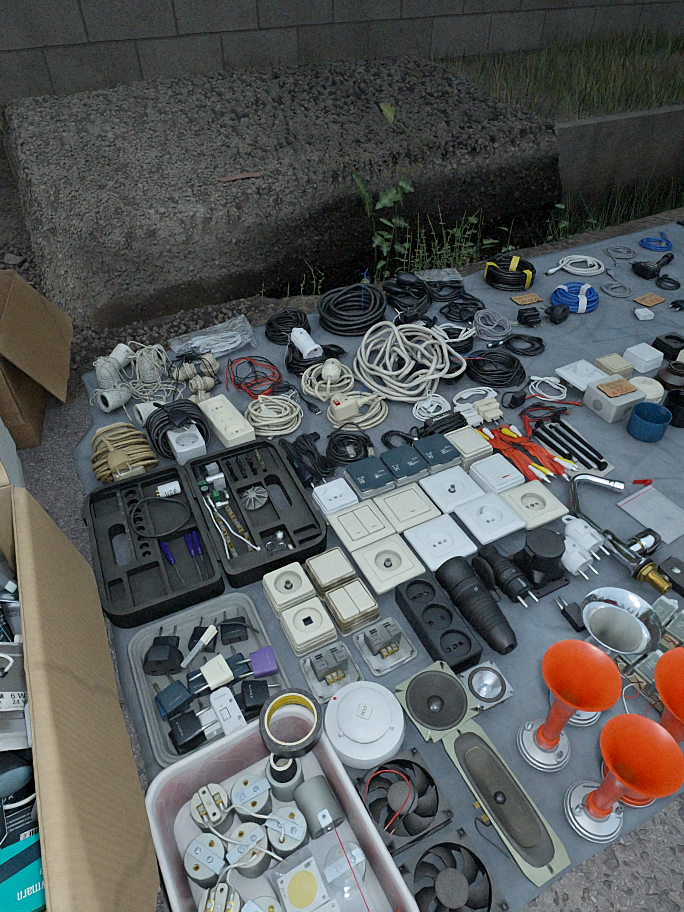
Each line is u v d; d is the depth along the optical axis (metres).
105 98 1.939
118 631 0.798
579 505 0.933
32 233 1.688
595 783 0.634
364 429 1.107
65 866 0.381
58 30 2.448
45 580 0.579
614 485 0.963
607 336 1.352
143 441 1.018
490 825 0.617
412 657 0.759
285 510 0.926
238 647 0.774
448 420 1.066
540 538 0.821
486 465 0.978
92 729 0.524
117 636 0.792
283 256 1.537
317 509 0.956
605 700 0.547
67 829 0.401
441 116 1.889
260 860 0.554
